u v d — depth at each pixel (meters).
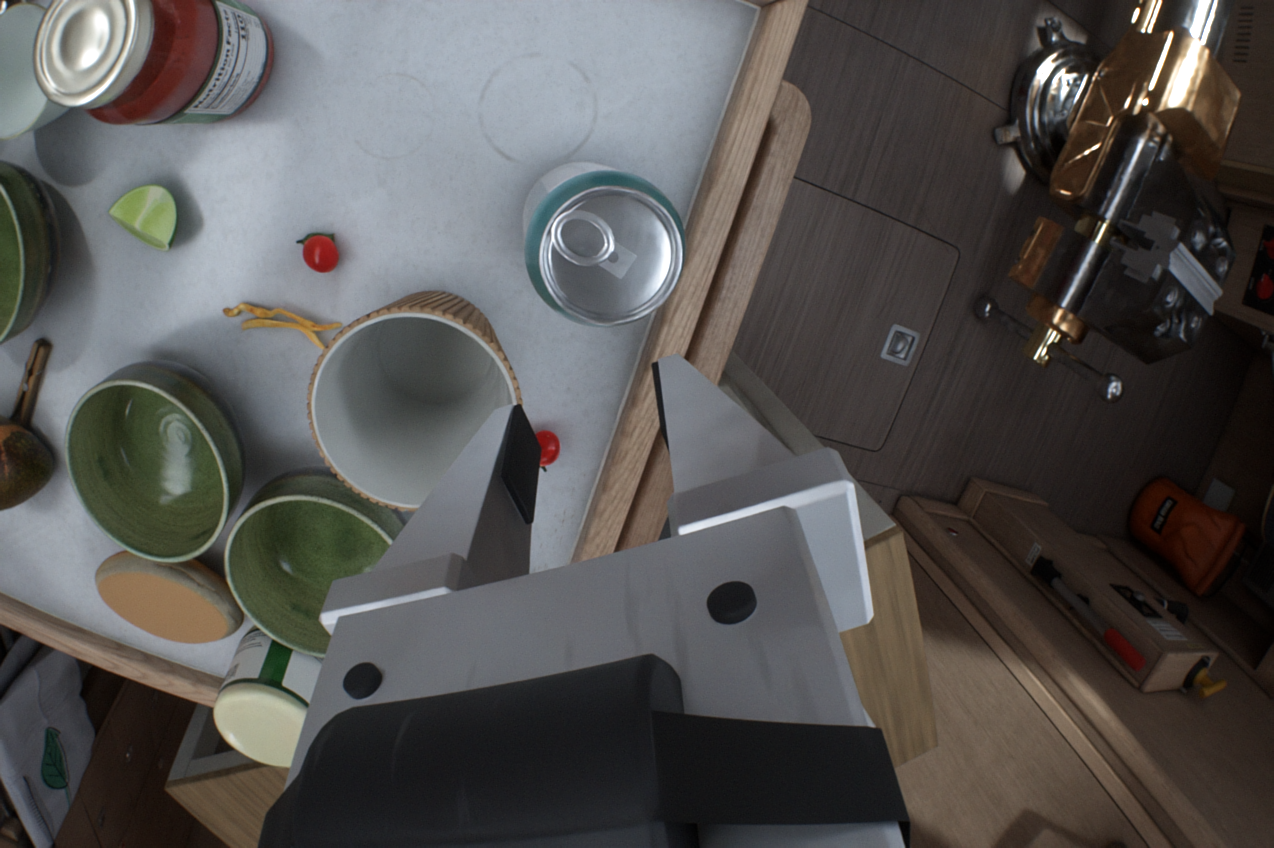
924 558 1.467
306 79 0.355
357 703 0.089
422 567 0.121
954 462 1.621
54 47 0.190
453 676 0.089
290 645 0.403
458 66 0.368
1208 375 1.705
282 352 0.410
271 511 0.425
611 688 0.062
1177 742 0.835
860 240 1.387
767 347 1.439
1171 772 0.750
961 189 1.379
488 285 0.417
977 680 1.195
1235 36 1.248
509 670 0.087
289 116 0.361
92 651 0.441
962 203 1.390
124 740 0.969
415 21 0.354
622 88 0.388
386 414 0.396
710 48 0.386
